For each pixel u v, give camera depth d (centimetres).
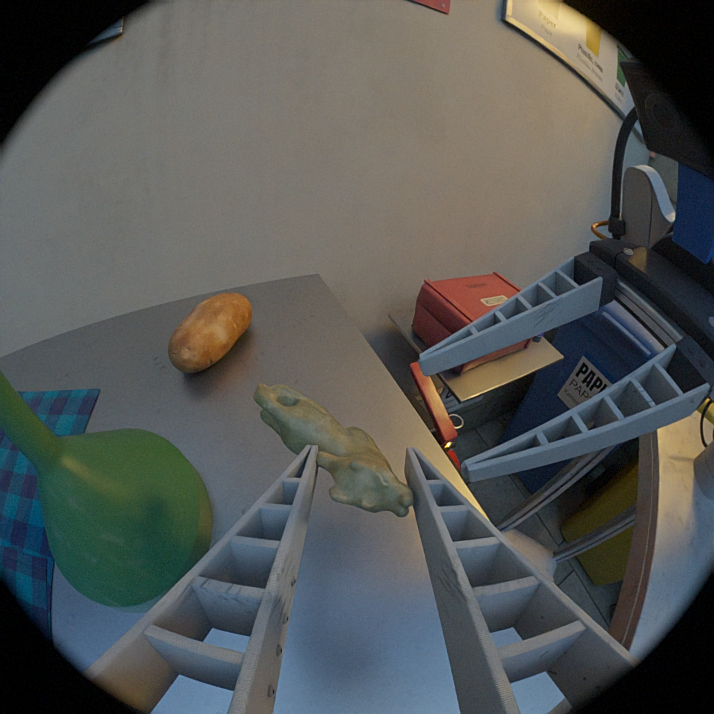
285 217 44.5
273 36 23.6
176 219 36.9
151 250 37.9
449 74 34.9
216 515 20.4
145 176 30.4
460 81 36.2
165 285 42.7
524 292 12.5
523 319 11.8
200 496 19.4
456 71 34.6
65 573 10.9
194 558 16.2
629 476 67.2
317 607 16.3
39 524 14.6
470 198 55.2
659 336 9.0
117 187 29.2
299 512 6.8
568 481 63.4
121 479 14.3
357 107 35.8
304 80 30.2
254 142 34.4
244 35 22.0
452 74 35.0
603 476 102.8
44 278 30.0
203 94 26.3
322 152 39.3
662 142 5.7
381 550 19.9
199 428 26.0
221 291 43.1
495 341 12.4
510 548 5.1
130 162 27.9
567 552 74.0
